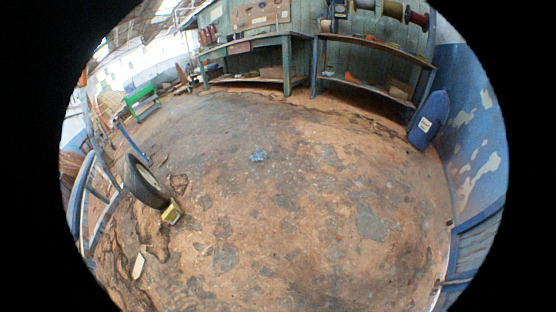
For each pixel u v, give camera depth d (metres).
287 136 0.958
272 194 0.656
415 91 0.835
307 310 0.279
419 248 0.360
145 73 5.181
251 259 0.445
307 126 1.042
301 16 0.955
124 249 0.311
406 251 0.377
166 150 0.940
